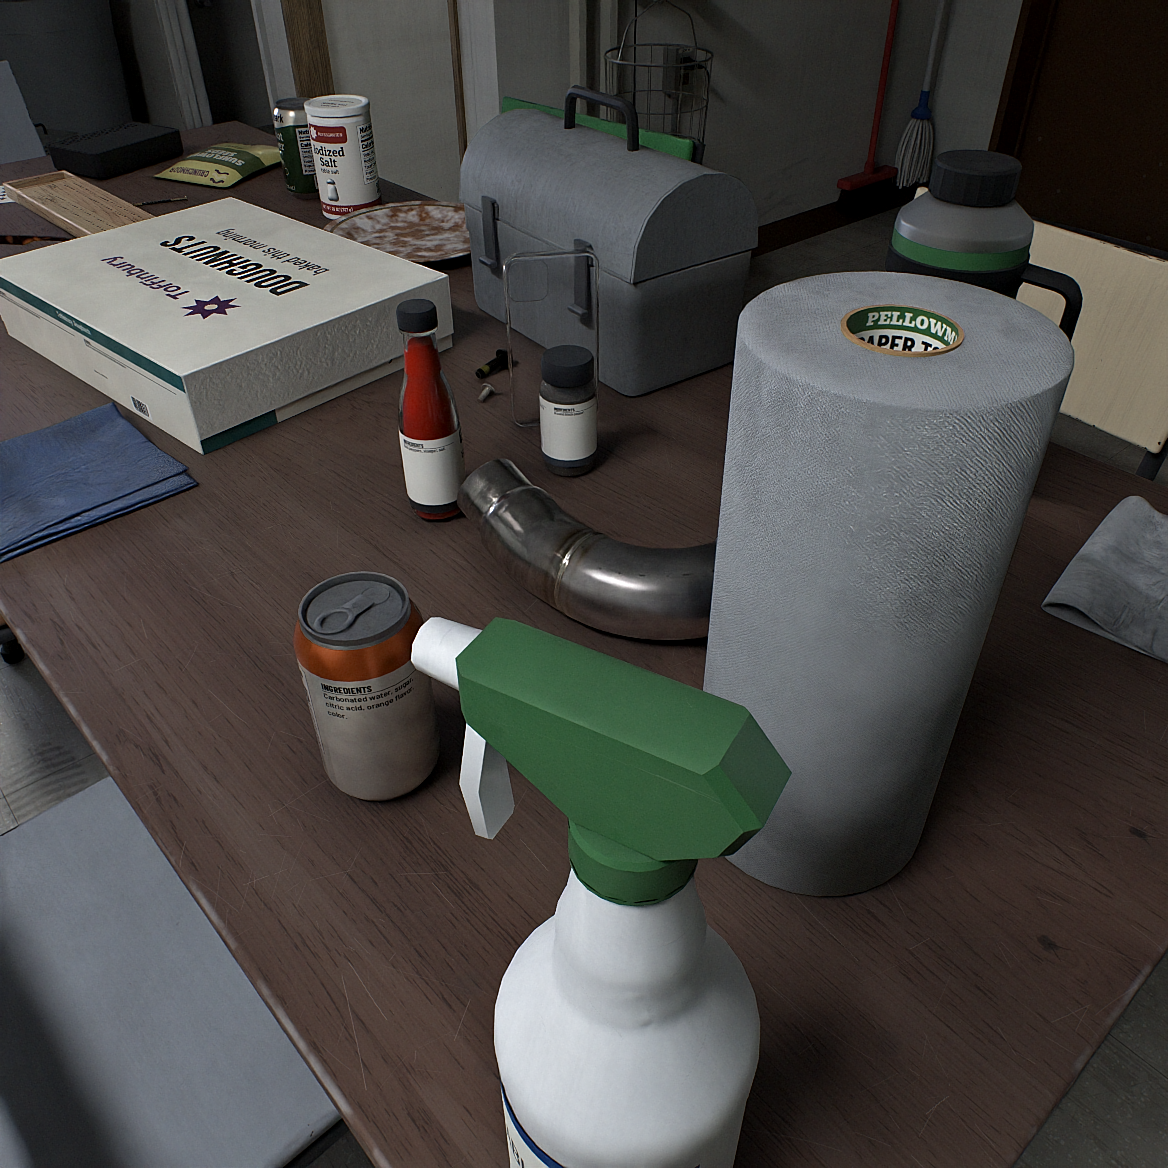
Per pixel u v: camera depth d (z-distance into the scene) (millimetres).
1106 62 3192
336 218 1334
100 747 588
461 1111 423
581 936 269
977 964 475
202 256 1019
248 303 922
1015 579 710
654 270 856
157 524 771
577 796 243
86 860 855
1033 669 636
